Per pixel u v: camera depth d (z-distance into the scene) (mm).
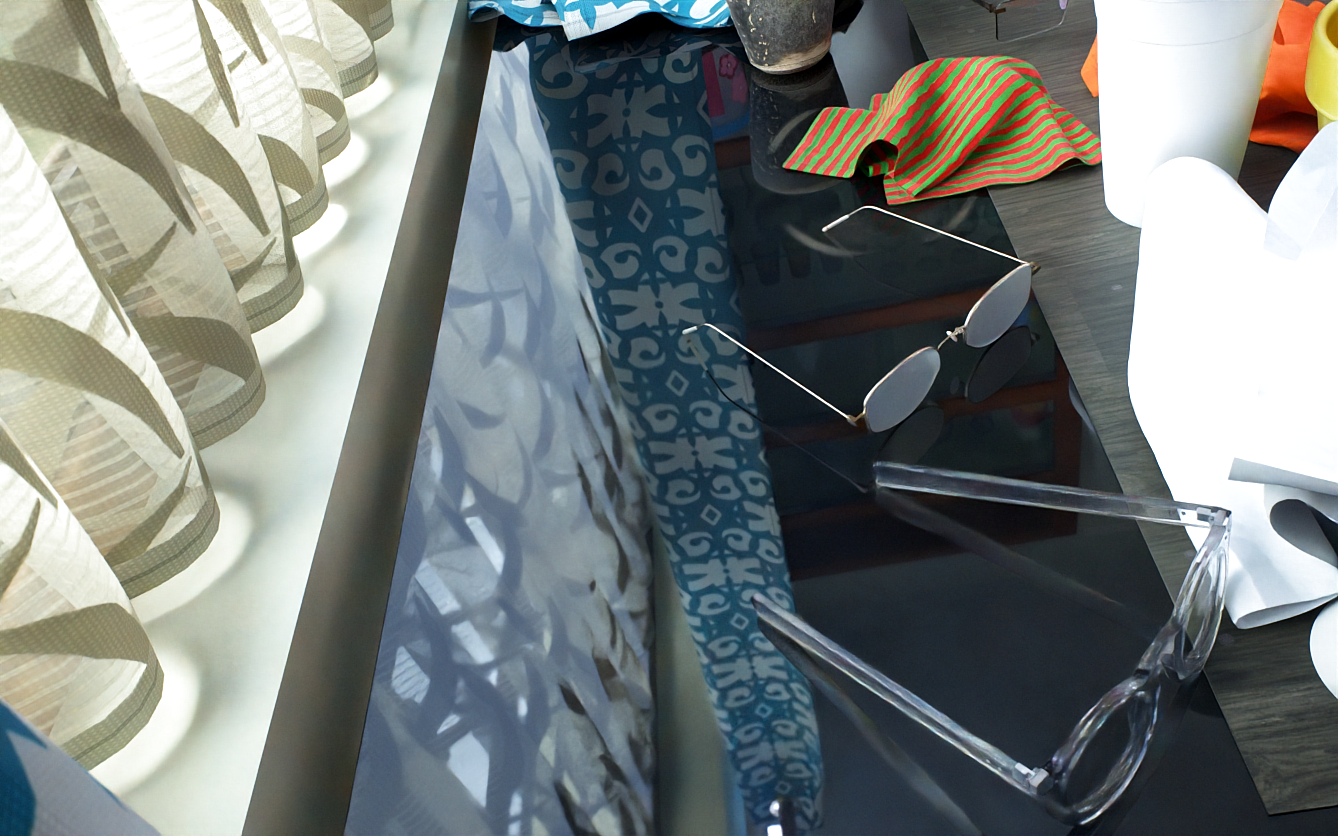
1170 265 517
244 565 526
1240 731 393
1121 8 520
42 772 112
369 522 592
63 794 113
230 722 461
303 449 580
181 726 465
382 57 927
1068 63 739
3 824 99
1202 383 504
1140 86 541
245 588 515
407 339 701
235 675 479
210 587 520
